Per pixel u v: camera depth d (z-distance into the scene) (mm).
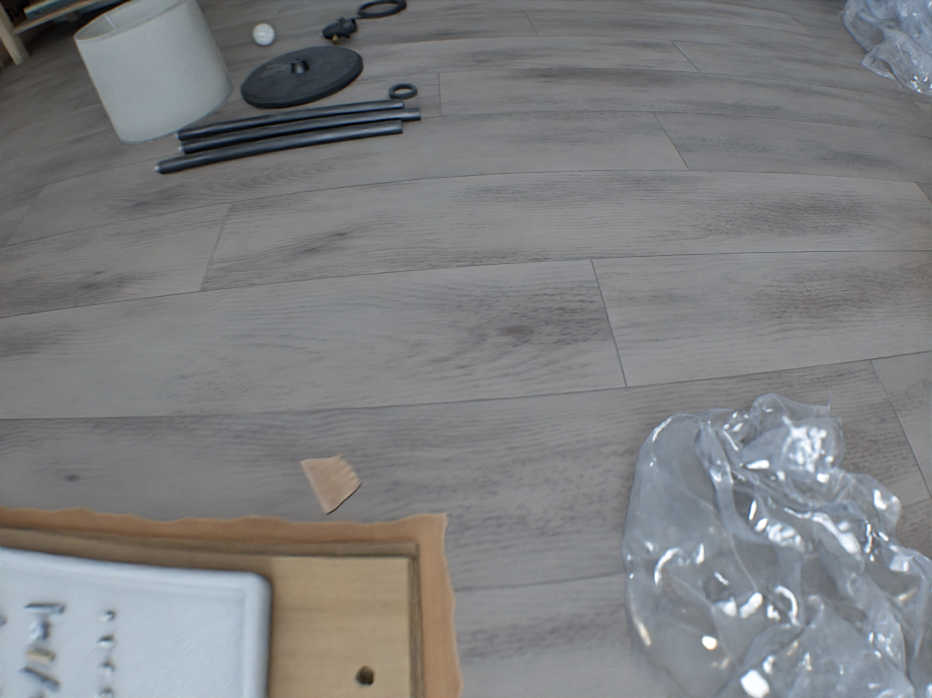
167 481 433
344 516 415
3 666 274
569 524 405
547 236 605
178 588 328
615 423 458
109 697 270
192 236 640
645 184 664
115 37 646
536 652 345
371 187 676
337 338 527
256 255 608
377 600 339
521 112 783
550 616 361
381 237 615
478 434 458
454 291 559
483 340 519
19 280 618
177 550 358
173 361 517
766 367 485
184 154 775
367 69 913
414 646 332
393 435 460
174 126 814
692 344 506
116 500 420
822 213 631
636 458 437
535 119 769
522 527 406
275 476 437
